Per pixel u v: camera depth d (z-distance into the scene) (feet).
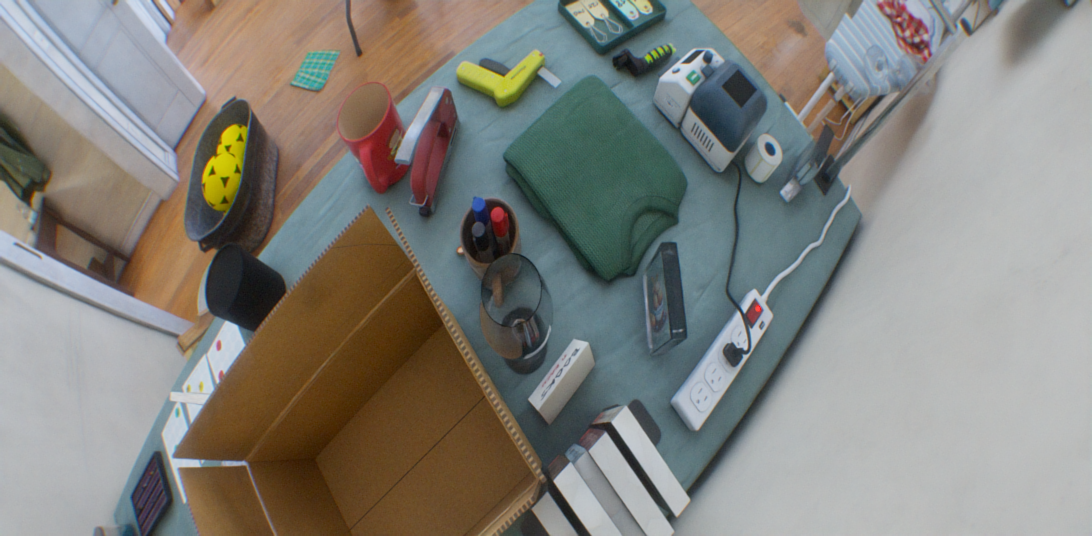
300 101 4.879
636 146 1.919
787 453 1.290
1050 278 0.355
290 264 1.883
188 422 1.698
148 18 4.571
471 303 1.864
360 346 1.344
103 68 2.398
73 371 1.497
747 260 1.940
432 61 4.974
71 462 1.213
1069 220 0.298
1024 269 0.471
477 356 1.812
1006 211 0.622
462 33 5.077
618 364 1.831
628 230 1.881
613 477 1.171
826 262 1.960
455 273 1.888
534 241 1.924
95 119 2.365
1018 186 0.576
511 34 2.167
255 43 5.195
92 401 1.677
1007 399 0.414
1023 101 0.609
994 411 0.444
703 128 1.868
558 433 1.772
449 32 5.082
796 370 1.726
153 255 4.414
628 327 1.862
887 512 0.643
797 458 1.202
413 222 1.931
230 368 0.837
